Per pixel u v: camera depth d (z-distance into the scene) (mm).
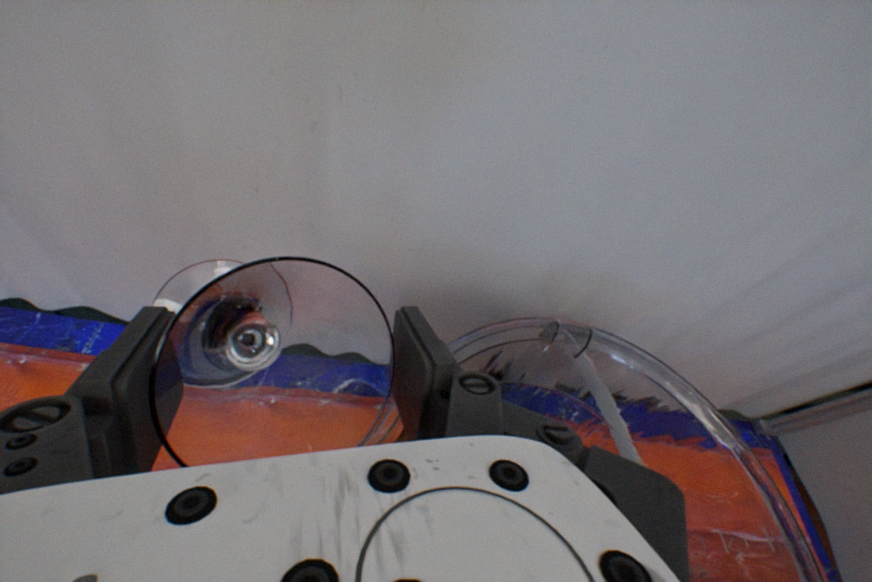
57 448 64
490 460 64
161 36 218
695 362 519
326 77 237
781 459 633
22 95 262
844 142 253
